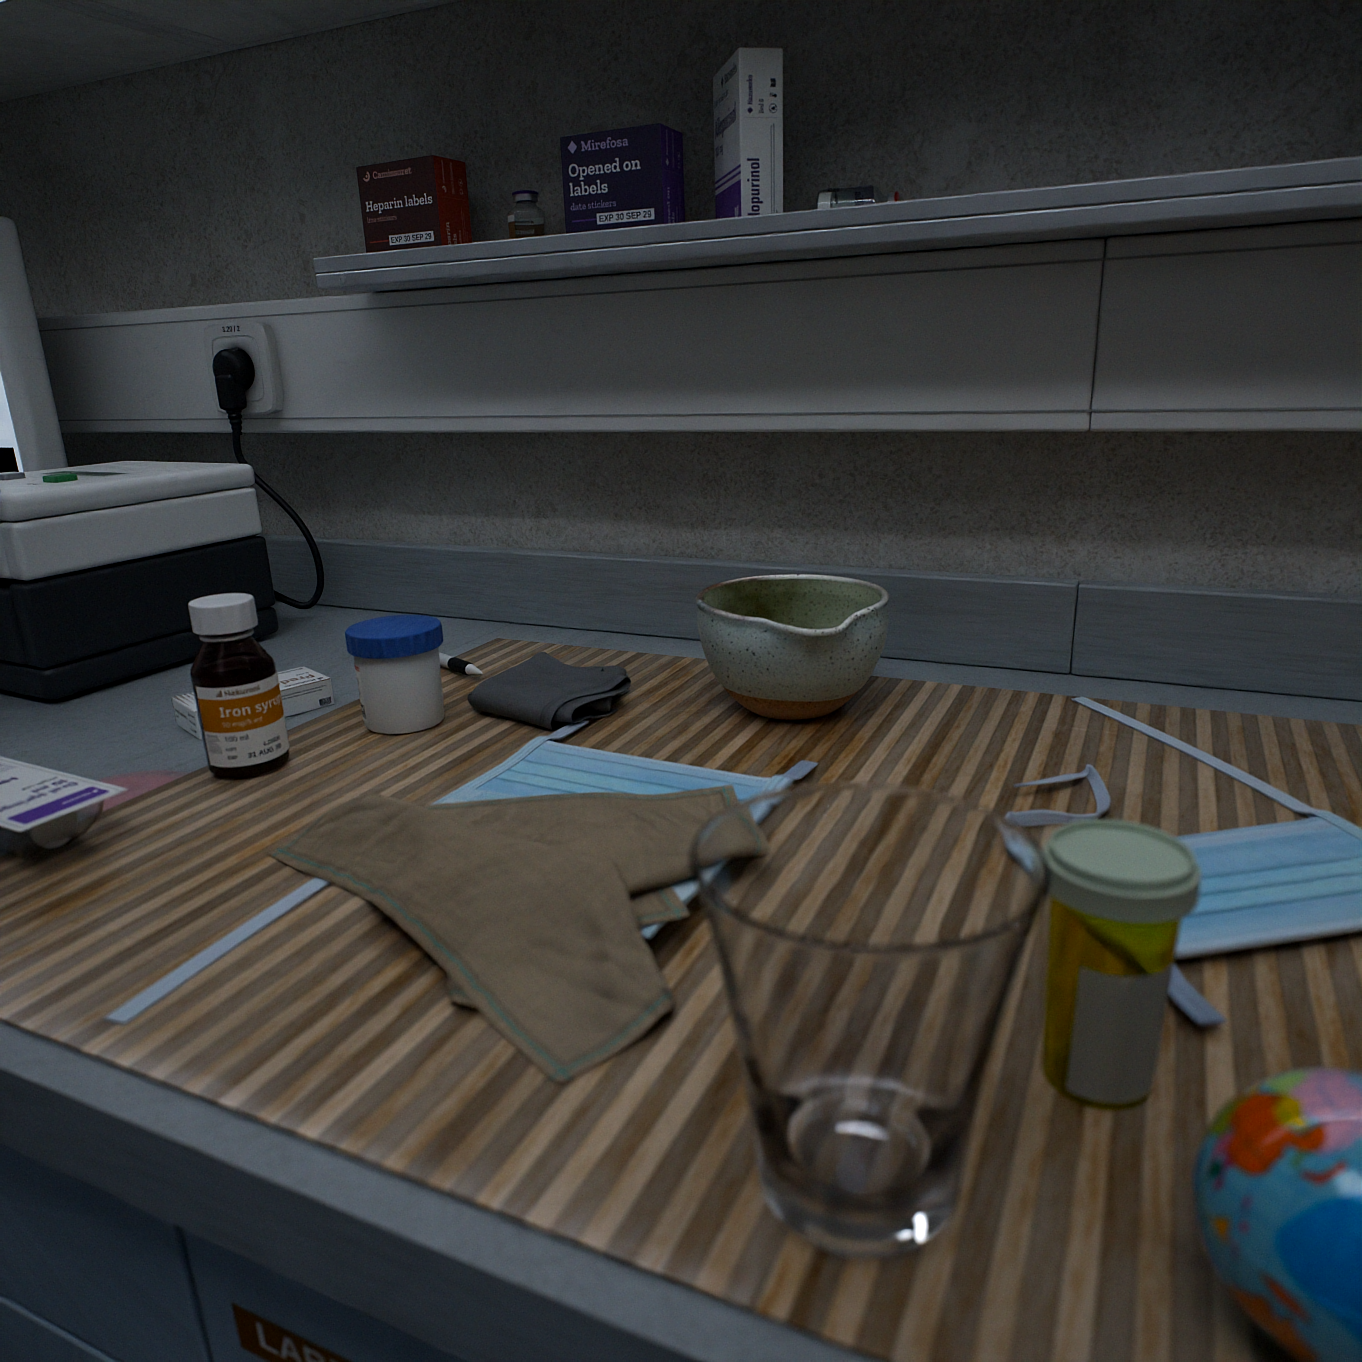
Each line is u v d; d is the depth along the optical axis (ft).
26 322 3.208
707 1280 0.894
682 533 2.912
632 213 2.437
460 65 2.785
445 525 3.268
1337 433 2.174
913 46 2.303
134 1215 1.389
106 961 1.414
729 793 1.826
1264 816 1.713
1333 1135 0.746
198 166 3.271
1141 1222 0.936
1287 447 2.220
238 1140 1.087
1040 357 2.224
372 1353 1.230
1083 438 2.389
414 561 3.274
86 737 2.317
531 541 3.143
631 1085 1.136
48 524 2.470
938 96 2.311
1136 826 1.088
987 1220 0.944
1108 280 2.125
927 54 2.296
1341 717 2.160
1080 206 1.935
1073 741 2.063
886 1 2.300
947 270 2.251
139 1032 1.259
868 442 2.608
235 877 1.635
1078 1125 1.054
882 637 2.167
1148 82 2.136
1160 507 2.362
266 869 1.657
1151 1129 1.045
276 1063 1.193
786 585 2.434
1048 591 2.456
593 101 2.655
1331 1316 0.709
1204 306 2.066
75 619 2.556
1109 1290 0.870
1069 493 2.438
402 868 1.499
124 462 3.153
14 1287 1.637
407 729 2.232
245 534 2.969
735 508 2.819
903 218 2.070
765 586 2.430
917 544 2.631
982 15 2.228
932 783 1.890
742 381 2.528
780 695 2.134
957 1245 0.919
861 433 2.609
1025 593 2.480
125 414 3.506
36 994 1.344
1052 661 2.500
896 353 2.351
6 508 2.391
